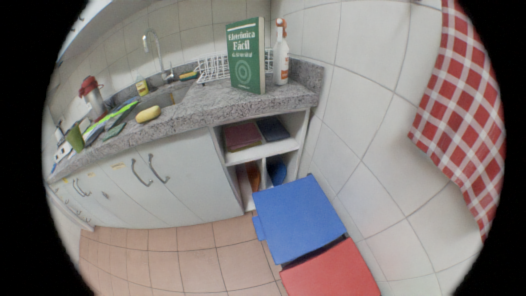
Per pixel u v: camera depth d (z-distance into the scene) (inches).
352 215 14.95
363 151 12.30
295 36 18.03
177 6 14.40
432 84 3.47
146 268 17.78
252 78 14.28
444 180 4.10
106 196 12.99
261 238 14.69
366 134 11.52
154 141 12.84
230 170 26.74
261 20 9.68
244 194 38.23
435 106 3.59
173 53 21.57
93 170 9.12
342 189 16.61
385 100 8.57
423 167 6.01
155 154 13.91
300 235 14.83
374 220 11.22
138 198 17.15
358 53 9.44
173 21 16.52
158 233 28.38
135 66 18.26
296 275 10.94
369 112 10.57
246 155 22.11
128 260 16.37
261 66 12.95
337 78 13.30
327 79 14.96
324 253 12.77
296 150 25.61
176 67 23.44
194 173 18.49
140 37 14.60
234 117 14.35
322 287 9.40
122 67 16.12
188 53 23.21
